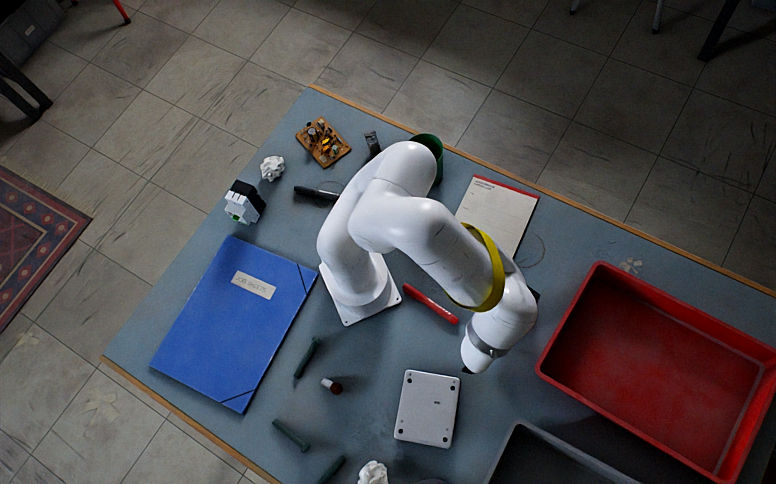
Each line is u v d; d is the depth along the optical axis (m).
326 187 1.352
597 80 2.280
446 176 1.326
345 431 1.133
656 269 1.185
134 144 2.427
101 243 2.258
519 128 2.237
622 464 1.053
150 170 2.365
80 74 2.617
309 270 1.266
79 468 1.929
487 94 2.315
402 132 1.386
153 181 2.343
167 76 2.551
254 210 1.309
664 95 2.218
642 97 2.226
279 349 1.213
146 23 2.692
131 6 2.747
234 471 1.867
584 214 1.250
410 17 2.518
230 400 1.175
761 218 1.987
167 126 2.443
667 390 1.091
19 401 2.046
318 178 1.364
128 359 1.244
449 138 2.257
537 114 2.252
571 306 1.115
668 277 1.176
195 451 1.906
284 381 1.186
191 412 1.183
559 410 1.102
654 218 2.032
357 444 1.121
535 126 2.232
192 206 2.275
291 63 2.496
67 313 2.158
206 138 2.395
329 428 1.139
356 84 2.412
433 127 2.285
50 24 2.712
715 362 1.100
